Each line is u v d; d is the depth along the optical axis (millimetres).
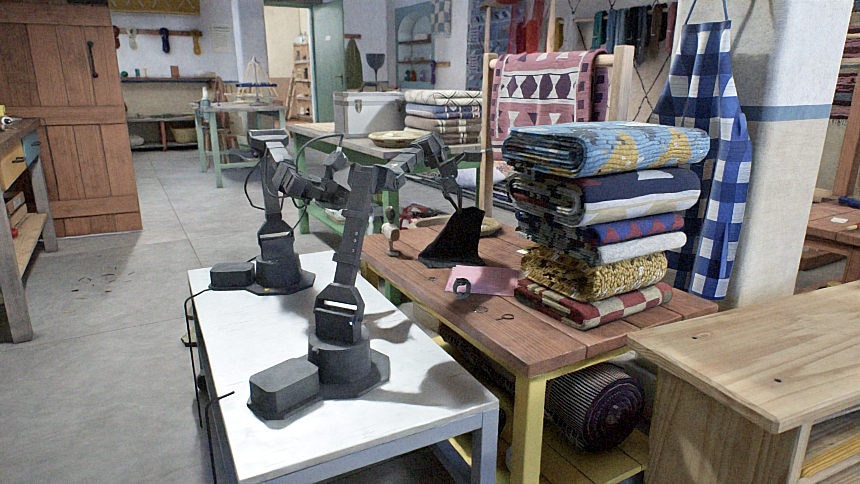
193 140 7862
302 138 3370
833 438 1102
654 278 1183
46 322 2335
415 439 973
